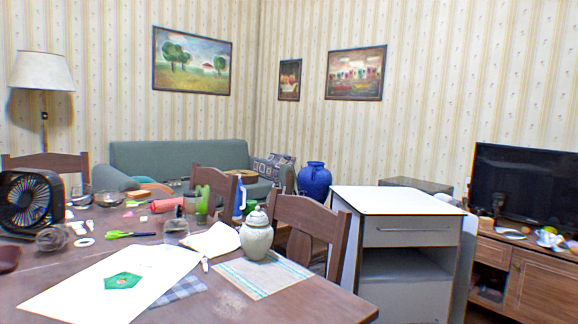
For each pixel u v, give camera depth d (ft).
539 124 6.830
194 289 2.774
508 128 7.240
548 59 6.667
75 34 9.235
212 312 2.487
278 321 2.431
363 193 4.938
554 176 6.042
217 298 2.672
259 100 13.648
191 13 11.420
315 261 8.918
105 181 8.782
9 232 3.543
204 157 11.778
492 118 7.459
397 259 4.794
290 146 12.409
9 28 8.271
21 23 8.414
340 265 3.370
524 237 5.947
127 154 10.026
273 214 4.139
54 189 3.430
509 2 7.108
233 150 12.630
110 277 2.866
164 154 10.803
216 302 2.616
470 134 7.814
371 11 9.604
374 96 9.634
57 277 2.822
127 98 10.405
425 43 8.494
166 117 11.343
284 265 3.303
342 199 4.632
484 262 6.317
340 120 10.627
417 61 8.672
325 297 2.785
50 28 8.834
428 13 8.399
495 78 7.376
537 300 5.702
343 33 10.374
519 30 7.002
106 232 3.838
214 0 11.930
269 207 4.194
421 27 8.549
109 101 10.067
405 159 9.054
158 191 5.725
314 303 2.688
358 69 9.992
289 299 2.723
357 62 10.006
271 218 4.149
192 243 3.654
